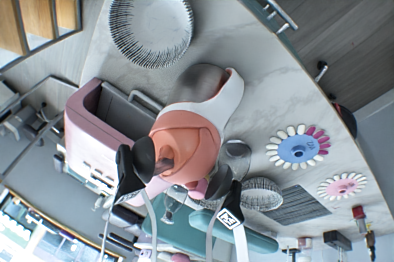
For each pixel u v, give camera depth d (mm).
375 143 757
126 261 1946
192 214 508
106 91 313
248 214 530
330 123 254
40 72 1405
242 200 414
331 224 480
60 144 1412
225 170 183
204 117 174
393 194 555
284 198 432
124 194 105
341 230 500
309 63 872
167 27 216
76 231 1785
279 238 637
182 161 156
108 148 252
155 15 208
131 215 1579
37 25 785
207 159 162
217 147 176
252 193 423
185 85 206
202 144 158
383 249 469
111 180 323
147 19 213
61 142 1425
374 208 377
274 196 396
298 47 835
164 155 160
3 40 638
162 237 753
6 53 1334
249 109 278
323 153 293
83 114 251
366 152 780
